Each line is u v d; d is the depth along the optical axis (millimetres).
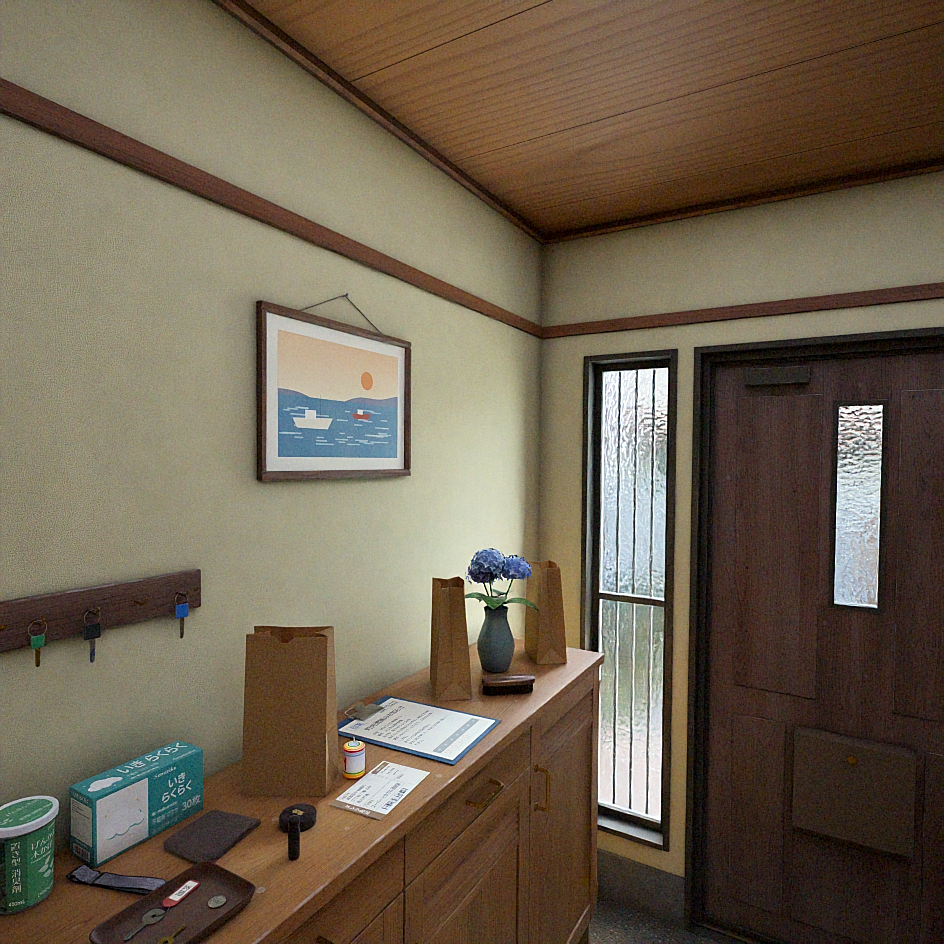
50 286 907
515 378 2222
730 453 2130
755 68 1355
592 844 1870
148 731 1052
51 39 901
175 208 1074
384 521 1592
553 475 2394
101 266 969
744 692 2123
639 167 1817
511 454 2207
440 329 1797
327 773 1106
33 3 880
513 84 1420
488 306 2017
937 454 1831
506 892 1388
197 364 1118
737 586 2123
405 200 1640
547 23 1220
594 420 2368
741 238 2032
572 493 2355
